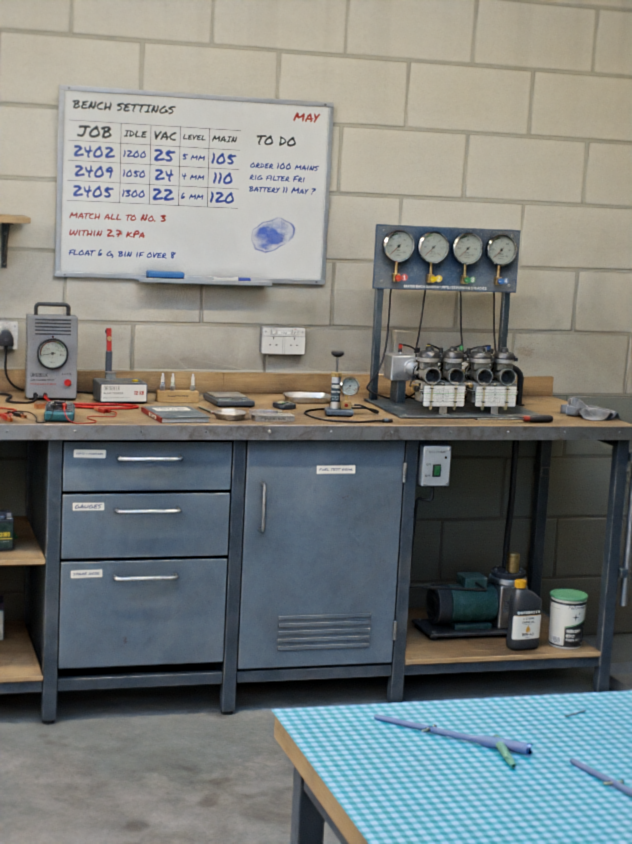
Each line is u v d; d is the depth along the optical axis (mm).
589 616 5644
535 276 5352
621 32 5286
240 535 4545
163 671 5007
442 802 1911
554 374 5437
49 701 4469
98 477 4395
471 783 1976
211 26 4895
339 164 5090
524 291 5350
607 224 5395
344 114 5062
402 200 5171
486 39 5154
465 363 4993
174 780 4119
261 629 4615
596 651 4961
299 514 4586
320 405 4916
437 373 4819
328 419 4605
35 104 4785
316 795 2003
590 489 5555
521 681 5091
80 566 4425
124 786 4062
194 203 4960
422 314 5059
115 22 4806
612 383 5507
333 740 2102
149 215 4926
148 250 4945
